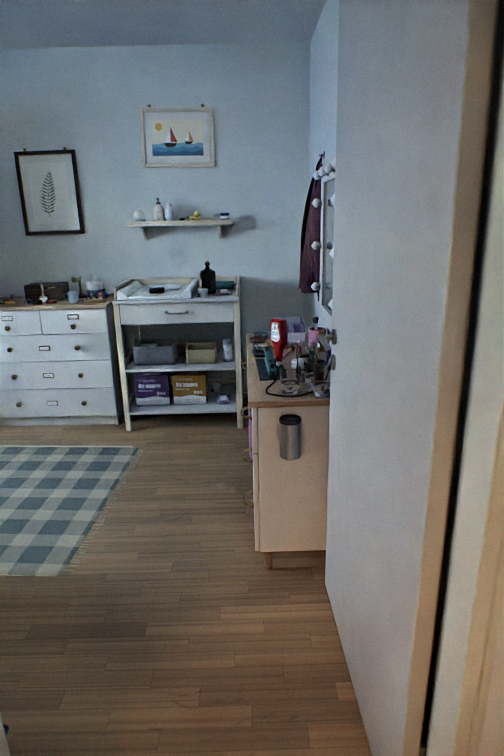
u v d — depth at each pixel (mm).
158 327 3940
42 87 3432
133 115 3496
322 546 2083
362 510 1395
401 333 1030
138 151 3565
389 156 1061
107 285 3837
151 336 3960
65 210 3661
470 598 827
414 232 938
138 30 3098
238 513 2544
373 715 1344
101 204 3665
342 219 1509
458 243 790
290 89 3468
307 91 3474
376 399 1225
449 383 858
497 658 861
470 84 724
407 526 1033
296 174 3632
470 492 820
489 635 833
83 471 2987
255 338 2727
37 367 3513
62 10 2761
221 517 2513
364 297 1299
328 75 2727
